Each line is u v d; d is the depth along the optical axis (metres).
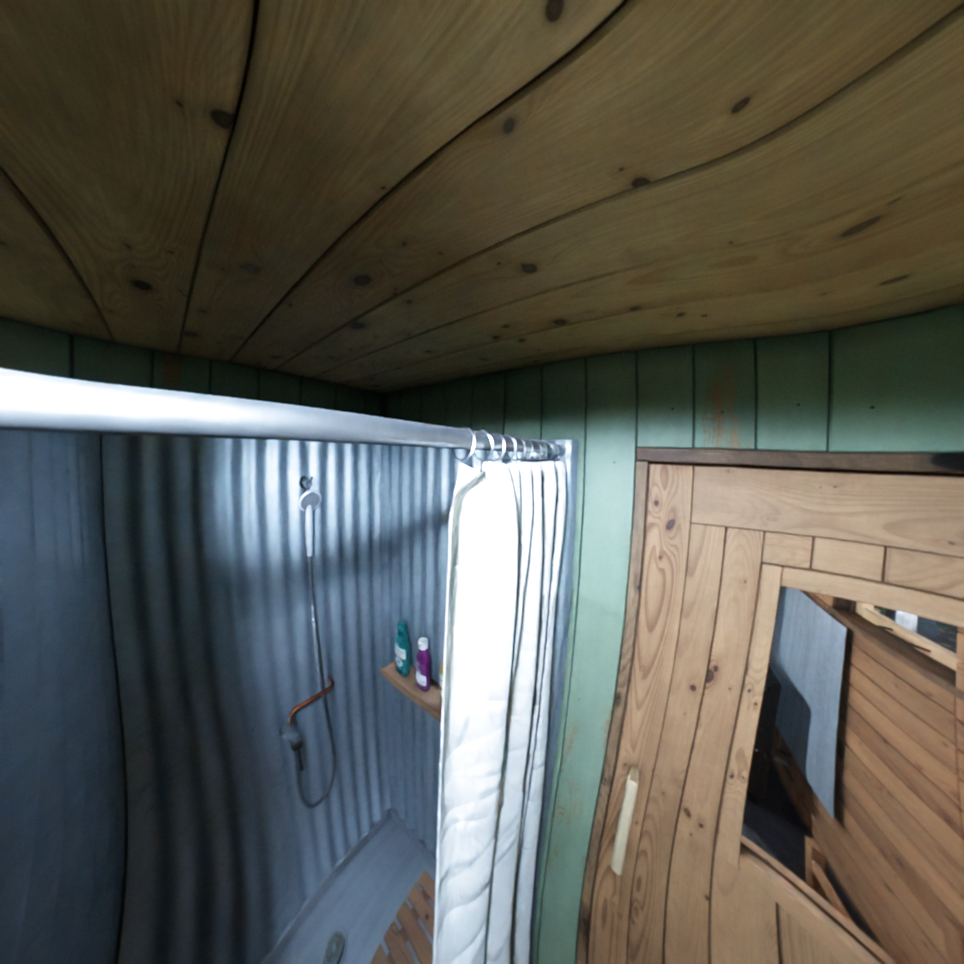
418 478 1.139
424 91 0.172
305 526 0.965
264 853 0.840
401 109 0.184
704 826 0.544
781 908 0.474
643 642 0.652
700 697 0.568
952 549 0.357
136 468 0.606
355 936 0.917
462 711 0.442
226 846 0.755
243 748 0.812
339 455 1.112
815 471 0.442
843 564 0.419
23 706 0.271
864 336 0.394
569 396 0.766
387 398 1.275
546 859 0.800
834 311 0.368
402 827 1.284
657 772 0.616
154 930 0.645
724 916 0.523
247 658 0.835
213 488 0.767
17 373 0.098
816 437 0.437
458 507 0.435
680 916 0.571
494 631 0.447
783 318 0.409
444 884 0.418
